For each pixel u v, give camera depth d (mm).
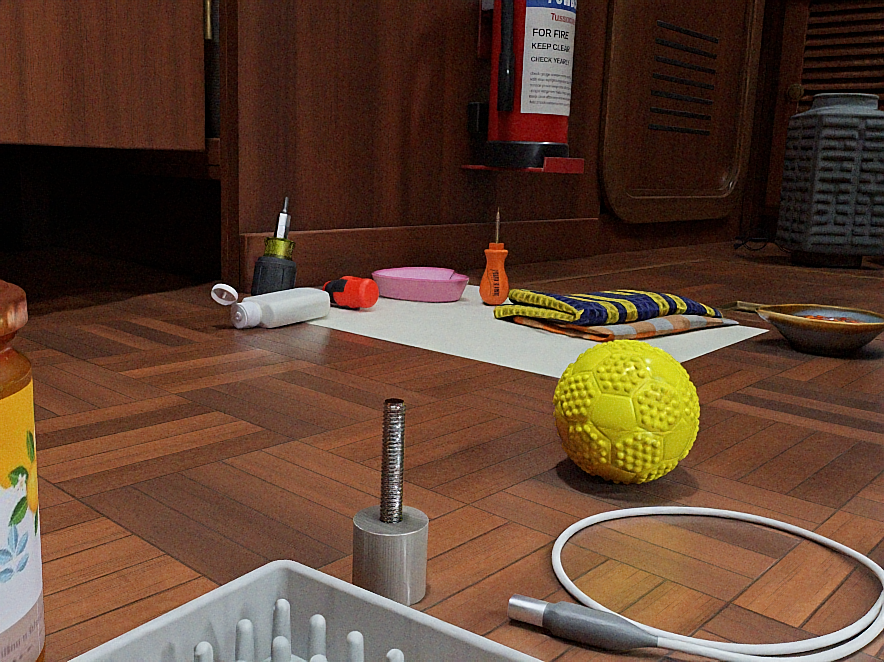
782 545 352
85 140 752
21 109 686
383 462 293
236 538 339
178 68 856
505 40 1072
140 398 526
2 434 204
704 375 639
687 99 1655
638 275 1222
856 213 1389
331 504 376
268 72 924
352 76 1013
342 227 1036
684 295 1044
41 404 506
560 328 778
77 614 280
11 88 676
